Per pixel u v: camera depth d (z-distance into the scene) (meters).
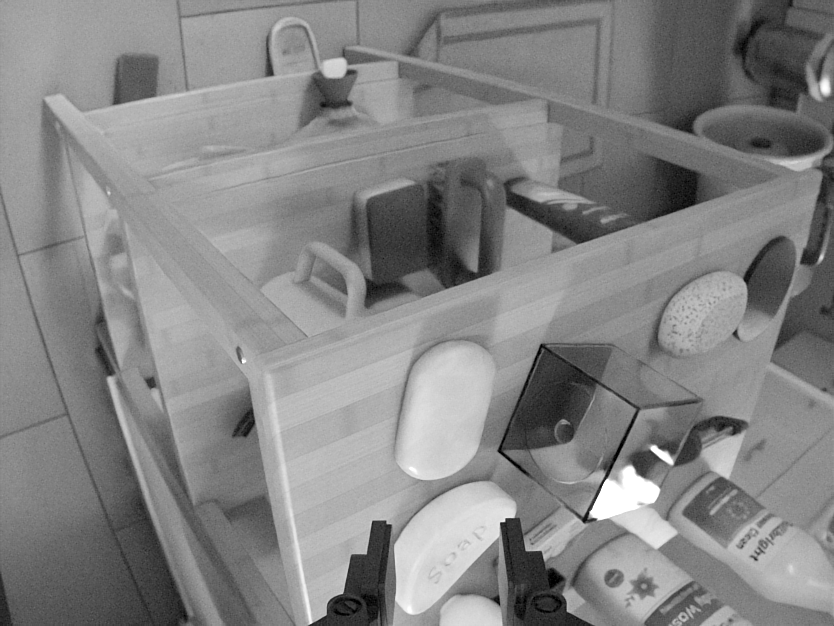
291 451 0.320
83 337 1.048
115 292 0.876
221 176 0.572
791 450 1.613
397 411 0.351
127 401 0.968
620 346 0.454
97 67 0.879
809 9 1.762
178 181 0.551
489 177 0.662
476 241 0.737
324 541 0.364
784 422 1.709
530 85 1.357
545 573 0.215
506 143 0.747
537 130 0.766
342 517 0.364
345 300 0.601
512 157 0.762
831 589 0.551
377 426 0.347
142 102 0.787
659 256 0.435
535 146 0.775
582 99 1.463
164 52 0.926
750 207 0.485
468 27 1.204
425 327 0.336
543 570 0.216
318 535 0.359
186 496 0.732
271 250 0.635
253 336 0.325
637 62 1.524
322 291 0.613
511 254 0.833
